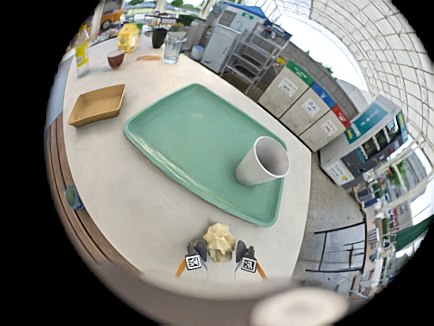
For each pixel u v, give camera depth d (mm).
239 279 119
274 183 280
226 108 350
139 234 96
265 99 1850
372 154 1273
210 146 255
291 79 1497
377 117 1088
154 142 190
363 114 1443
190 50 2020
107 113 129
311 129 1805
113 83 179
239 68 1880
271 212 224
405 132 690
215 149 257
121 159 137
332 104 1424
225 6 1123
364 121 1361
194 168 209
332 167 1729
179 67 370
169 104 253
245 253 122
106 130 134
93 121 110
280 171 211
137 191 132
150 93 243
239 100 427
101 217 63
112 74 183
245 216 186
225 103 348
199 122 275
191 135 244
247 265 96
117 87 163
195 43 1954
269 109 1925
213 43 1576
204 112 301
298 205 287
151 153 167
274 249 184
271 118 471
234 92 444
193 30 1646
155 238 108
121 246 61
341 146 1657
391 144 946
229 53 1694
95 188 78
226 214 193
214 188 208
